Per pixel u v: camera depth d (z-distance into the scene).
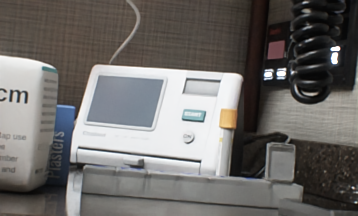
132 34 1.020
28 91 0.664
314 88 0.713
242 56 1.159
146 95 0.983
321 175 0.903
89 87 1.019
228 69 1.154
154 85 0.983
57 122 0.761
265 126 1.118
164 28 1.130
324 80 0.682
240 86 0.952
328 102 0.951
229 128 0.850
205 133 0.938
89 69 1.106
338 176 0.867
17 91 0.664
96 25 1.107
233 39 1.155
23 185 0.666
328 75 0.689
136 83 0.994
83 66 1.104
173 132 0.953
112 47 1.113
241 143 0.976
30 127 0.665
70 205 0.625
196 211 0.659
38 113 0.667
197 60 1.143
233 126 0.852
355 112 0.890
